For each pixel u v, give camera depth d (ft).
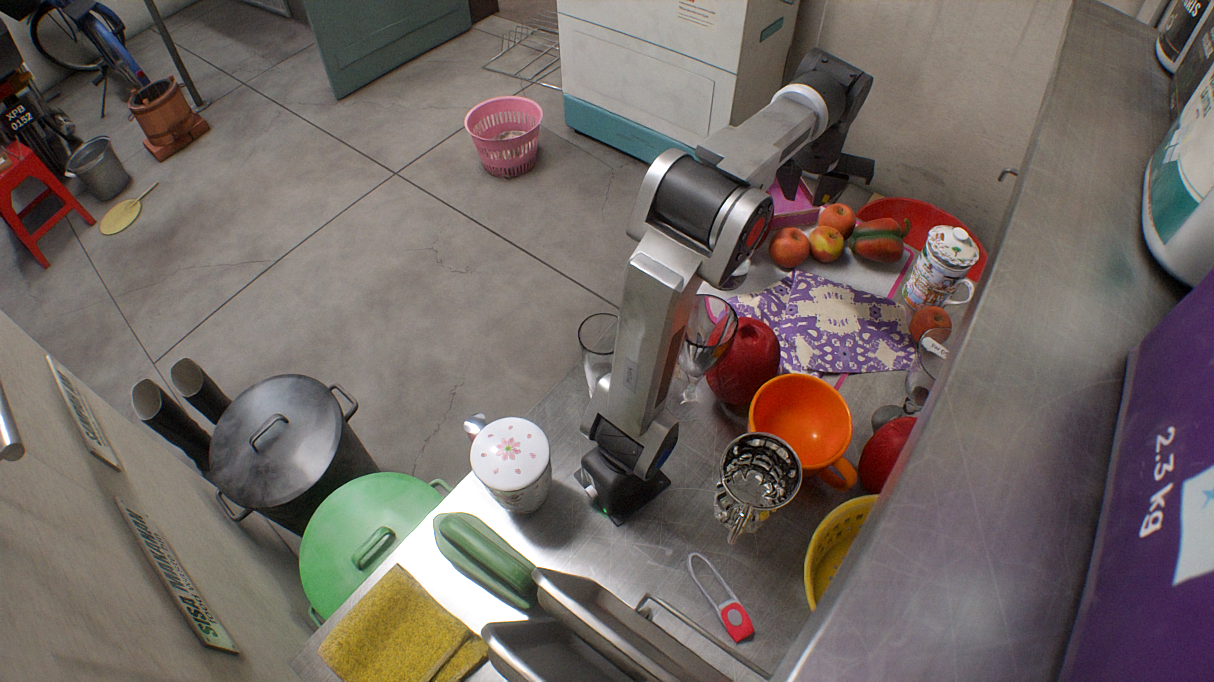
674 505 2.395
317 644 2.045
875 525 0.659
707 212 1.458
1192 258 0.803
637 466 2.030
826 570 2.202
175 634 1.649
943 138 6.208
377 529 3.276
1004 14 4.840
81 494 1.808
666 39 6.004
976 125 5.824
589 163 7.727
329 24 7.954
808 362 2.688
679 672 1.820
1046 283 0.858
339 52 8.359
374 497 3.516
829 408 2.452
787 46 6.465
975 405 0.731
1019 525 0.630
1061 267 0.879
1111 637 0.463
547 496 2.294
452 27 9.790
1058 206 0.971
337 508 3.474
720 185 1.462
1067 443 0.690
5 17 8.919
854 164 2.266
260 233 7.140
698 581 2.187
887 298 2.948
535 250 6.818
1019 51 4.976
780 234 3.014
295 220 7.254
